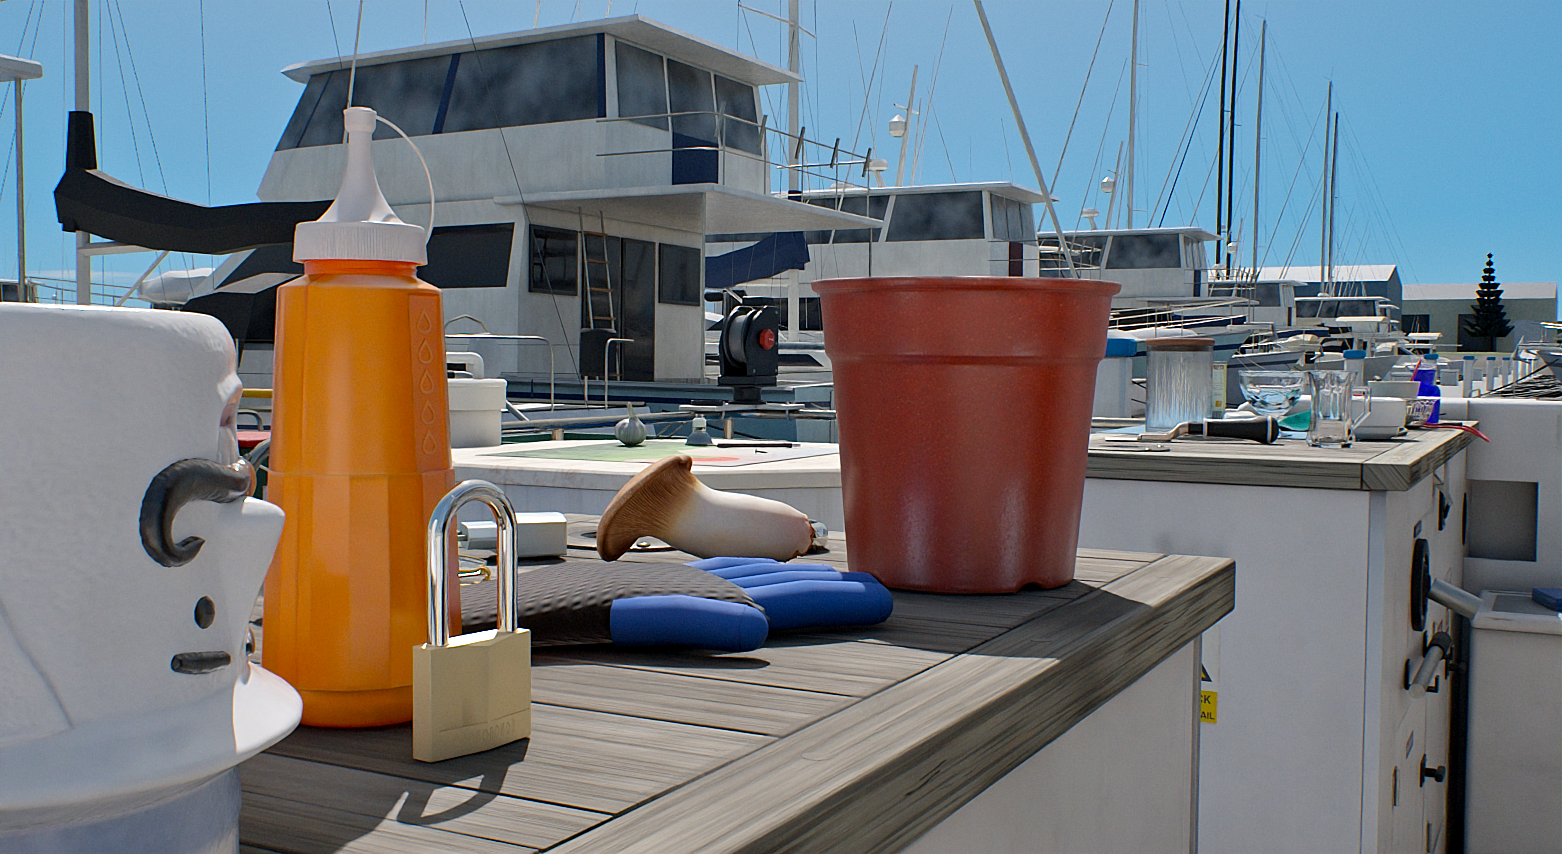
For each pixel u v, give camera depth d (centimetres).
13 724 26.6
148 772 27.3
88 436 27.6
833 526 213.2
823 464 219.9
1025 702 55.3
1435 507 235.5
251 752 29.5
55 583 27.2
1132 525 187.4
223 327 32.0
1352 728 176.1
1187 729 85.8
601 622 59.1
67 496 27.4
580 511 208.4
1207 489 182.9
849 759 44.3
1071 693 60.4
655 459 226.5
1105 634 64.9
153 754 27.7
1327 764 177.6
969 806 54.7
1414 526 205.2
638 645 59.3
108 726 27.8
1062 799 64.8
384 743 45.7
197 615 29.8
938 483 74.2
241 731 29.8
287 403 46.8
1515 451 295.7
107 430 27.9
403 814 38.9
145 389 28.6
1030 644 62.1
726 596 61.7
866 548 77.4
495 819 38.5
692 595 61.1
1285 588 179.0
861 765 43.6
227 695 30.7
